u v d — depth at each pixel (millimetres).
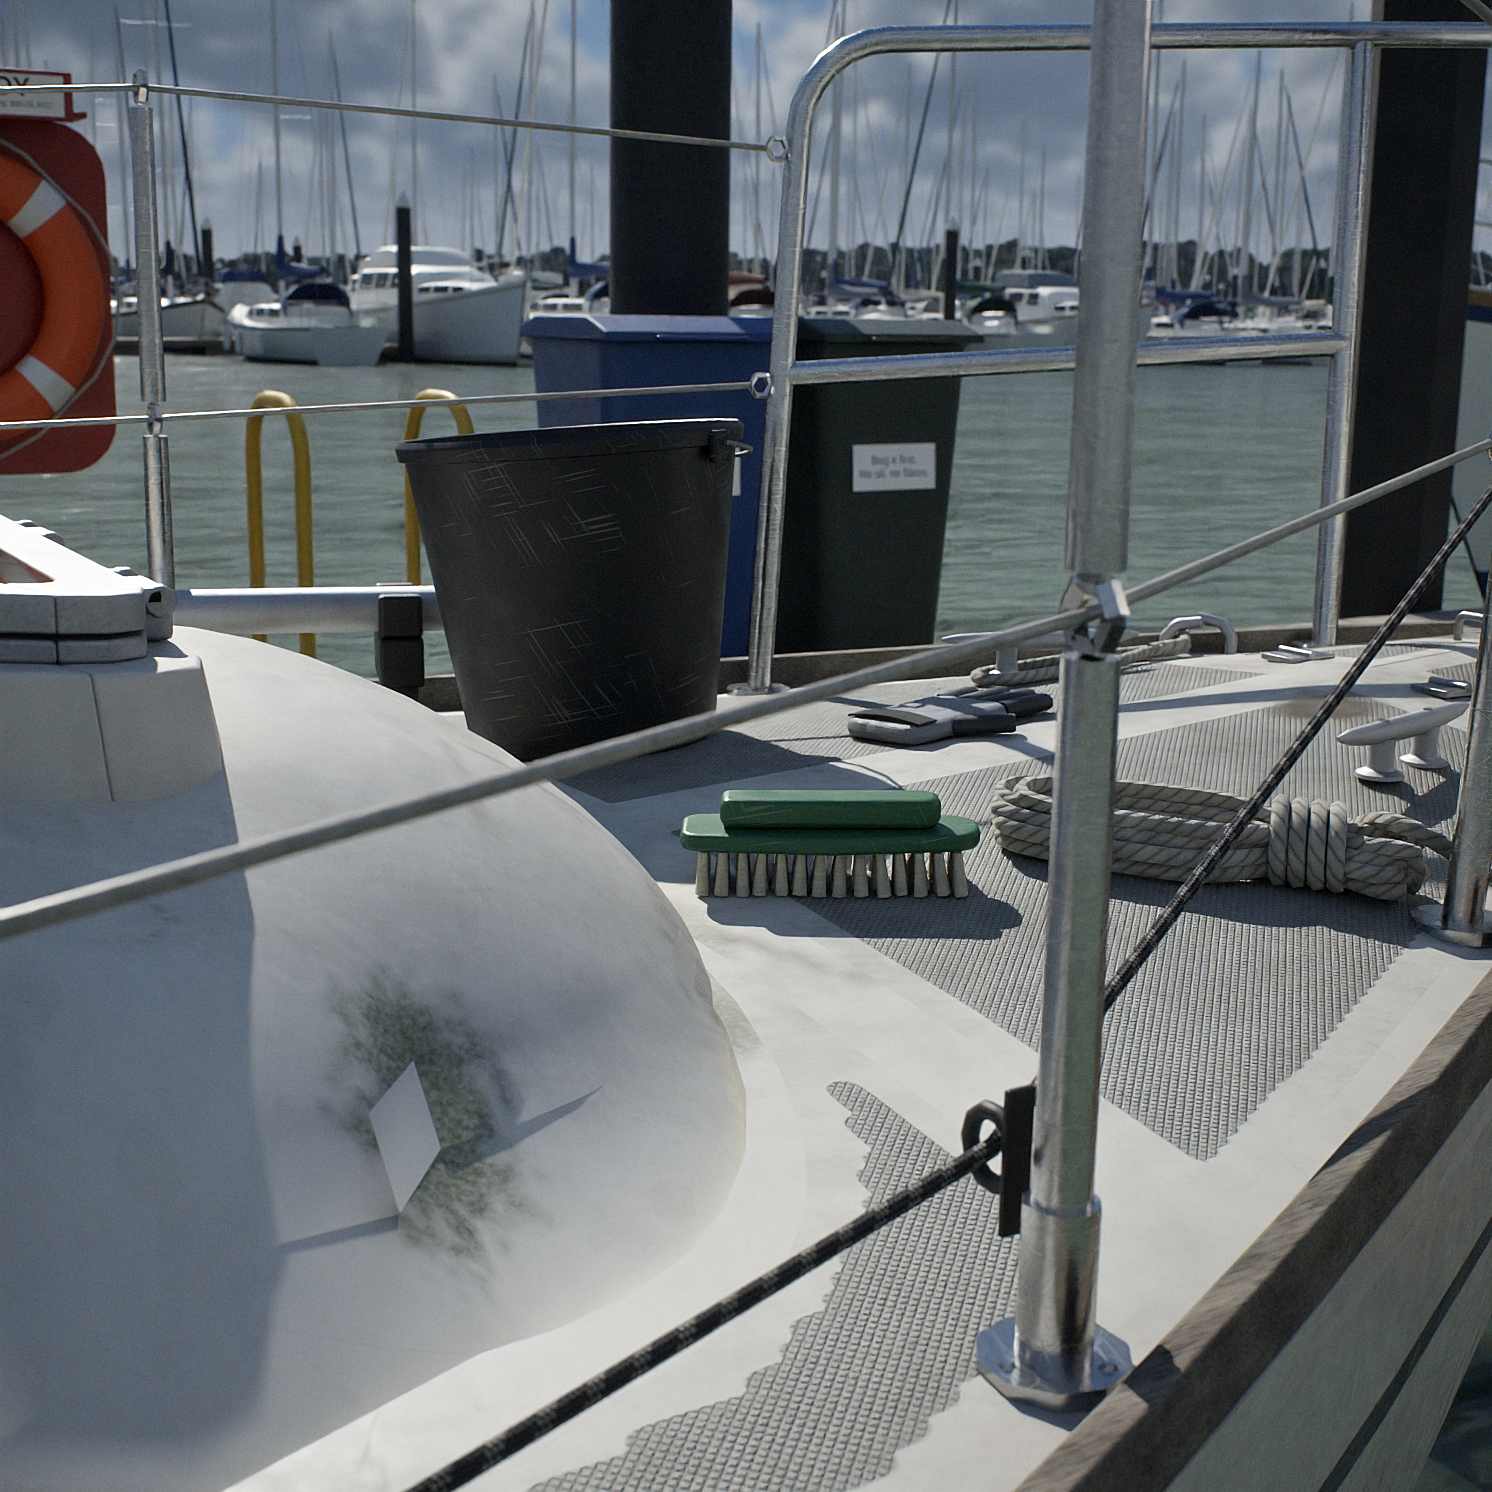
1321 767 1512
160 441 1869
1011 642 682
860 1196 903
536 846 1089
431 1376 778
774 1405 753
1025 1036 1068
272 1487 696
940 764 1542
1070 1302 766
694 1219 914
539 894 1045
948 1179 782
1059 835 736
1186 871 1277
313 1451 716
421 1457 715
